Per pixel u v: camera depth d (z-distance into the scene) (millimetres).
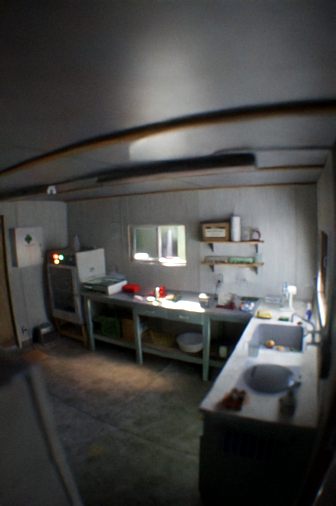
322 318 1715
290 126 965
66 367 3179
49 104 701
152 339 3490
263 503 1128
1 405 572
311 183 2706
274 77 589
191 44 465
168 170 1785
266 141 1204
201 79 622
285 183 2840
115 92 677
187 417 2268
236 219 3065
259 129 1027
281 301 2845
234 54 498
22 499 548
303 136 1085
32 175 1809
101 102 736
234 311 2723
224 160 1605
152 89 675
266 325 2340
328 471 889
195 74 595
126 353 3633
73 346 3805
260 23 383
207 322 2826
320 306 1958
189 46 473
